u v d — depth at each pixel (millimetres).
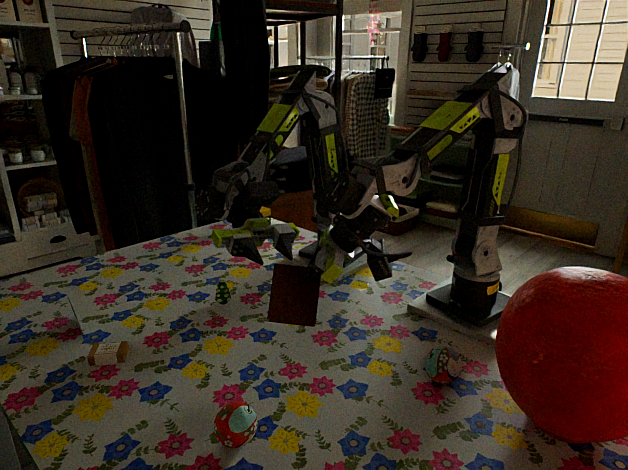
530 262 3277
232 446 599
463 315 914
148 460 599
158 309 967
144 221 1658
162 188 1684
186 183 1676
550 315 567
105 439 631
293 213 2061
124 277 1108
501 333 638
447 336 887
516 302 626
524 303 608
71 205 1880
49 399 704
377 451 619
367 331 900
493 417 683
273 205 1992
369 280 1114
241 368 784
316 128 1038
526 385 589
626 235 2955
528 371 581
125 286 1064
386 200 768
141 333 880
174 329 895
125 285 1069
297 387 740
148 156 1609
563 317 556
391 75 3967
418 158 731
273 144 944
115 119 1497
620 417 538
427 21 3877
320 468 592
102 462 595
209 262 1200
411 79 4118
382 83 3907
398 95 4253
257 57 1569
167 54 3525
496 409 699
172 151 1668
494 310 923
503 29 3504
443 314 934
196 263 1193
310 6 1815
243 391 729
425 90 3962
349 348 844
